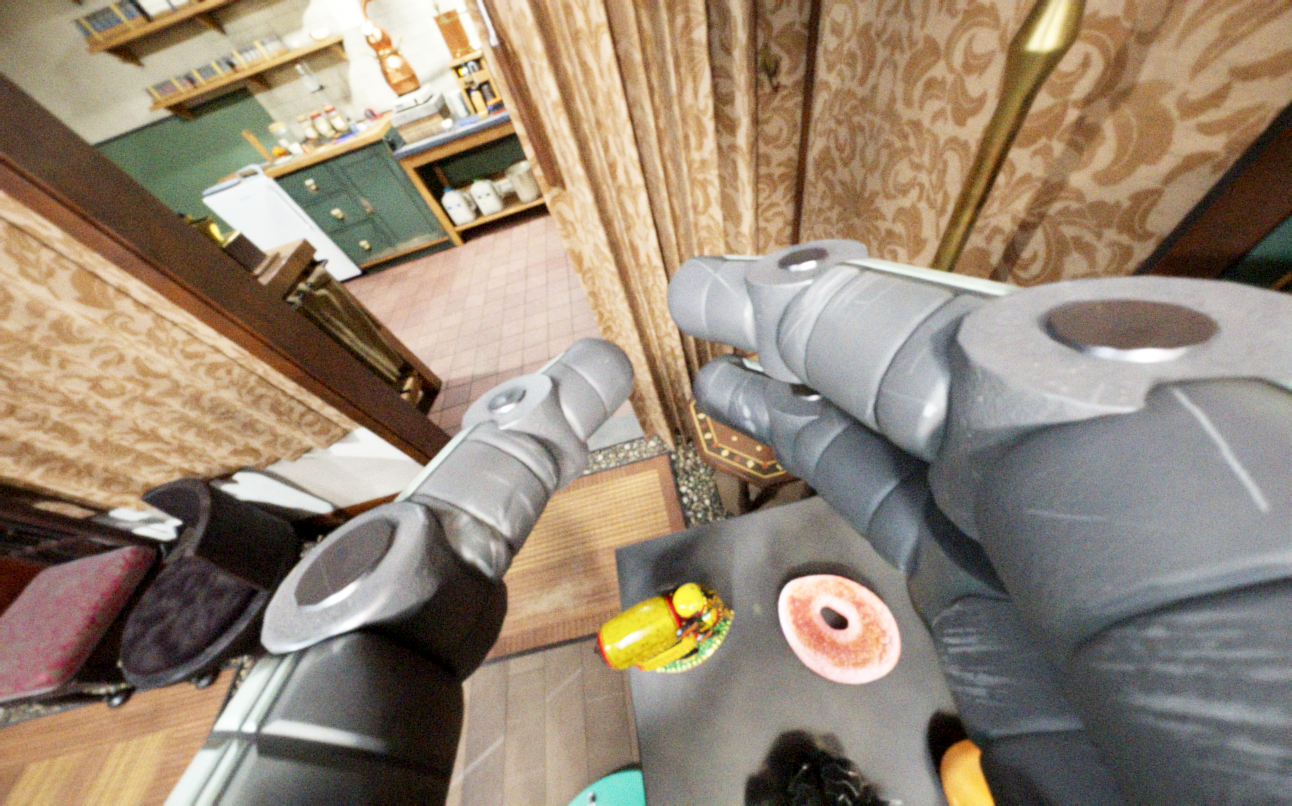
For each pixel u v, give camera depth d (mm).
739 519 432
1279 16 246
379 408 1287
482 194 3043
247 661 1438
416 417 1456
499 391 75
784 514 423
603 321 1067
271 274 1343
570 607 1277
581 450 76
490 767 1073
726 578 398
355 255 3172
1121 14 315
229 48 2560
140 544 1336
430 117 2645
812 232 930
